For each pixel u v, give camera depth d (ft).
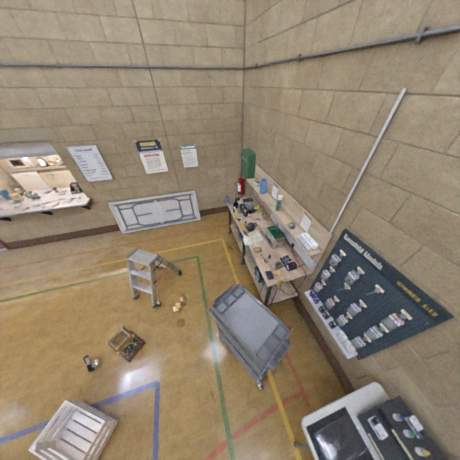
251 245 7.982
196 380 6.494
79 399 6.109
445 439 3.584
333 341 6.508
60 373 6.656
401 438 3.589
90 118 8.668
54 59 7.180
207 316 8.268
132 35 7.376
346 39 3.891
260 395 6.180
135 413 5.848
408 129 3.162
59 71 7.421
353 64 3.853
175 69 8.433
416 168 3.162
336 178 4.903
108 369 6.747
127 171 10.724
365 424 3.898
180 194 12.645
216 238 12.409
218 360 6.960
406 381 4.132
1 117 7.778
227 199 10.365
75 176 10.083
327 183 5.270
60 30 6.776
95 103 8.375
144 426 5.627
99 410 5.877
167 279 9.829
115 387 6.348
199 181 12.554
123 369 6.746
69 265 10.593
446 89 2.634
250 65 8.447
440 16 2.550
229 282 9.676
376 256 4.129
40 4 6.302
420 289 3.467
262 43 7.087
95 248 11.677
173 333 7.712
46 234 11.762
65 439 5.385
